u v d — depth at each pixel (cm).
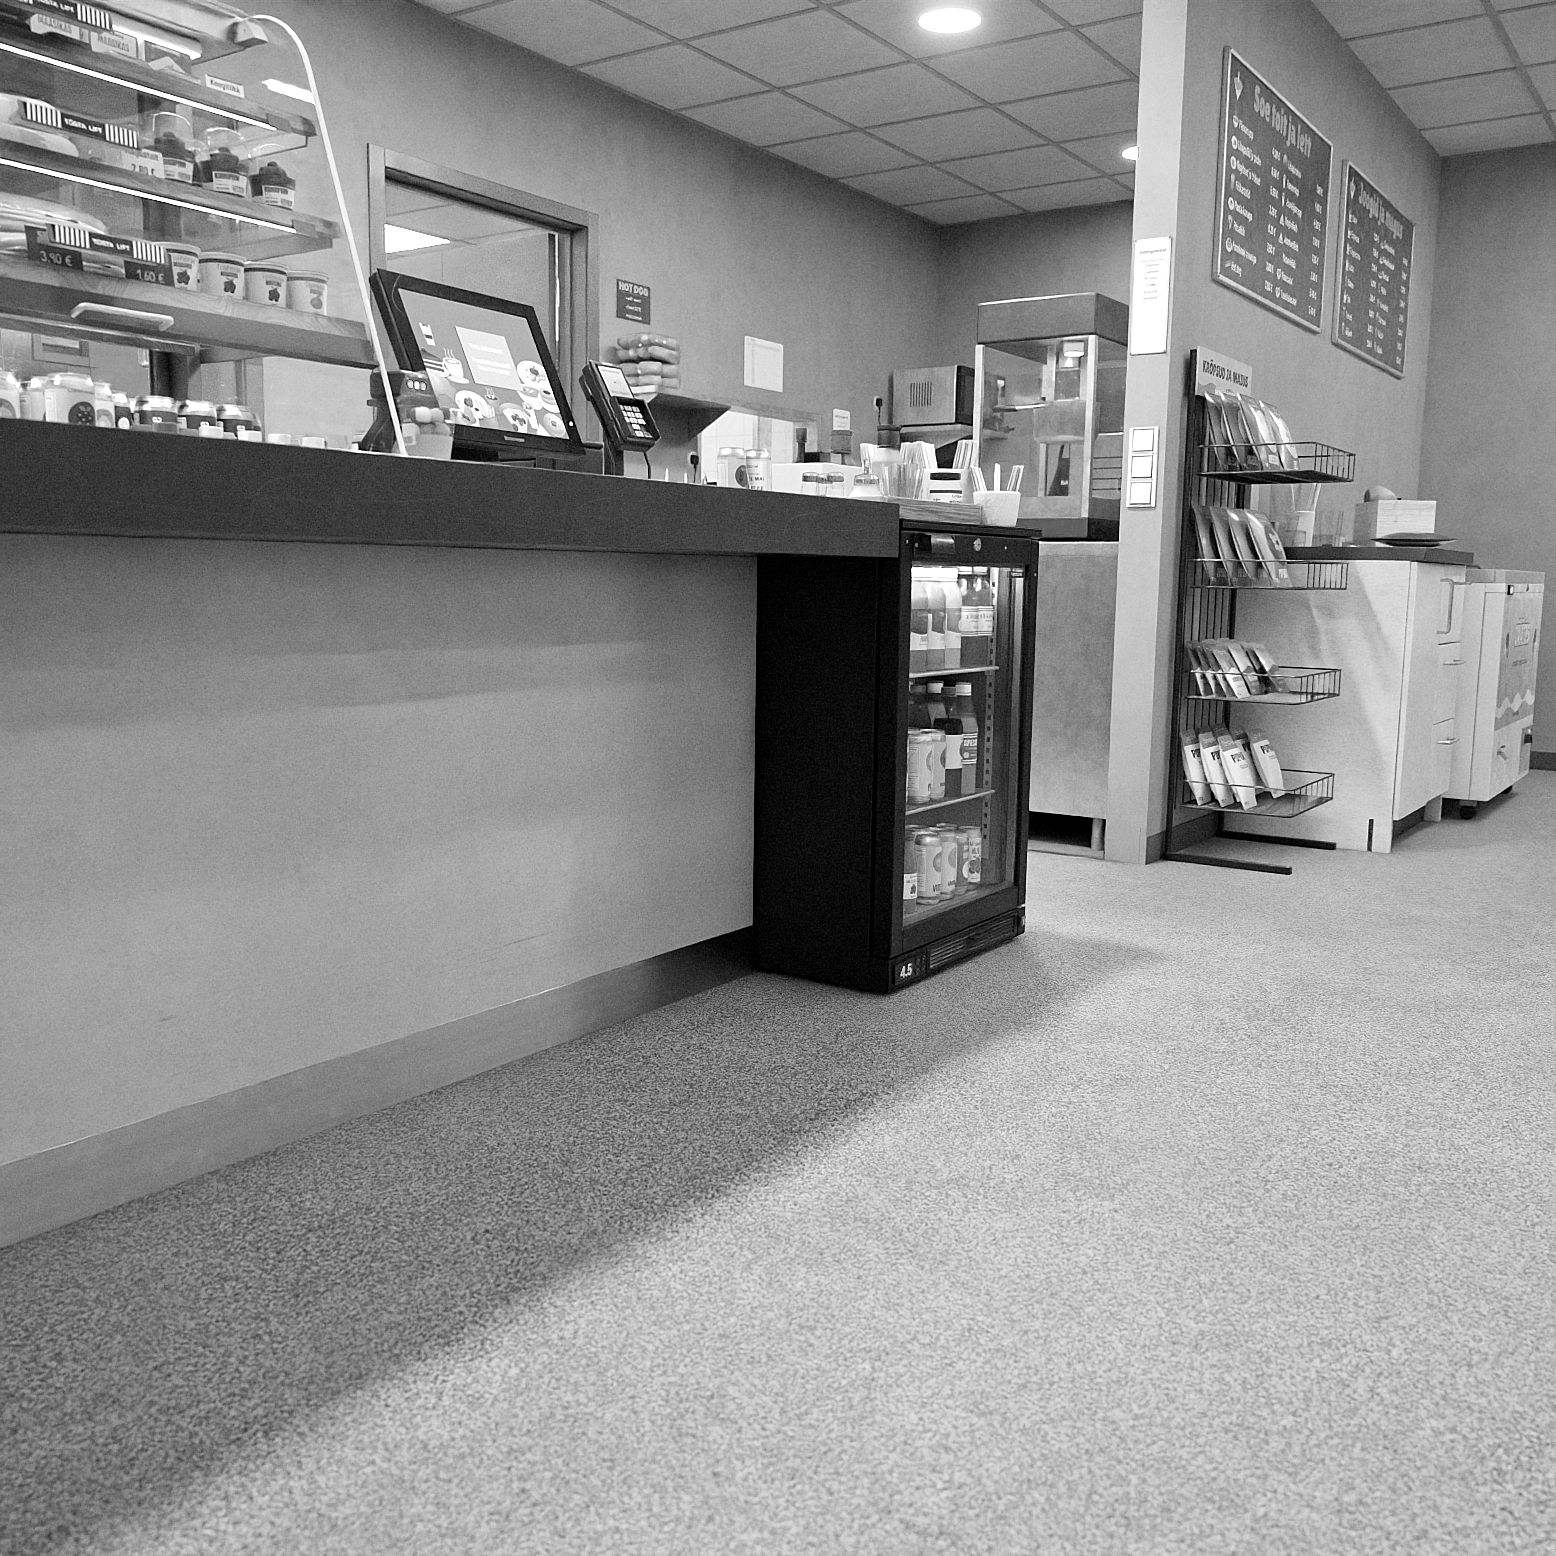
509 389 254.1
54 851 173.4
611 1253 173.2
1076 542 427.0
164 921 186.1
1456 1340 156.1
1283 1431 138.9
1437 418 652.6
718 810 281.4
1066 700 434.4
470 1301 161.3
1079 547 426.6
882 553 262.4
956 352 780.8
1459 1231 182.4
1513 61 520.8
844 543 251.7
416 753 218.0
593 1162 199.8
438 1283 165.3
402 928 218.7
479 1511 125.3
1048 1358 151.3
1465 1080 238.2
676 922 273.7
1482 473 644.7
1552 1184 197.2
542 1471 131.0
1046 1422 139.8
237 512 154.0
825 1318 158.7
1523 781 604.6
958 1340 154.6
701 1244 175.8
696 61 534.3
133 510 144.4
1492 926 346.2
